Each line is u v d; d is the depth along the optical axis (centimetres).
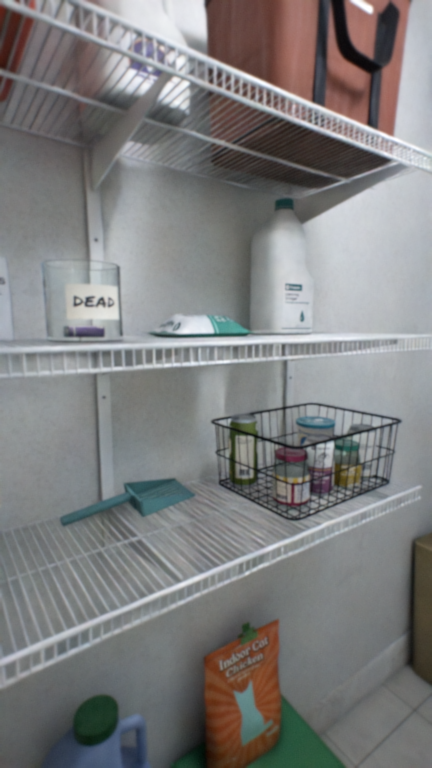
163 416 92.1
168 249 87.7
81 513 76.3
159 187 84.9
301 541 125.0
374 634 155.5
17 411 74.8
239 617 113.9
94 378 82.1
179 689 104.8
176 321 73.8
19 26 45.7
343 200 92.8
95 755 78.4
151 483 88.8
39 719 84.9
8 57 51.1
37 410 76.7
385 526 150.9
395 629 164.0
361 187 88.9
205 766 102.7
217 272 95.5
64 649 85.9
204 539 103.4
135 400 87.7
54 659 49.2
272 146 75.1
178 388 93.5
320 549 130.8
